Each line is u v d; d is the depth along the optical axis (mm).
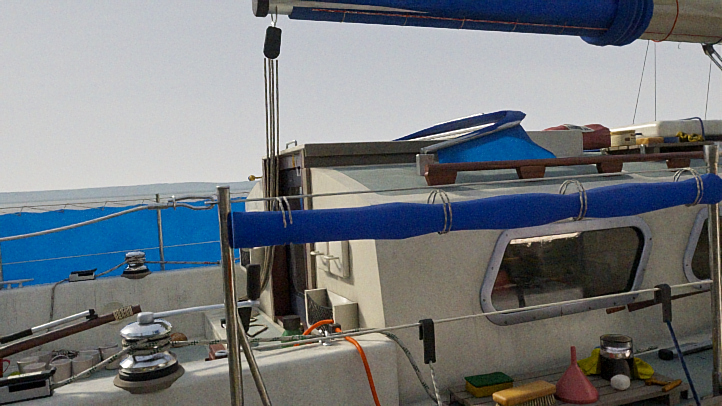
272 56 2336
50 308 2787
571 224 1790
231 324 1074
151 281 2983
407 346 1538
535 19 2790
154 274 3005
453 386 1570
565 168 2124
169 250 3385
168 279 3017
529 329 1687
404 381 1520
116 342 2682
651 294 1879
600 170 2018
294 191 2488
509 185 1837
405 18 2540
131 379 1240
